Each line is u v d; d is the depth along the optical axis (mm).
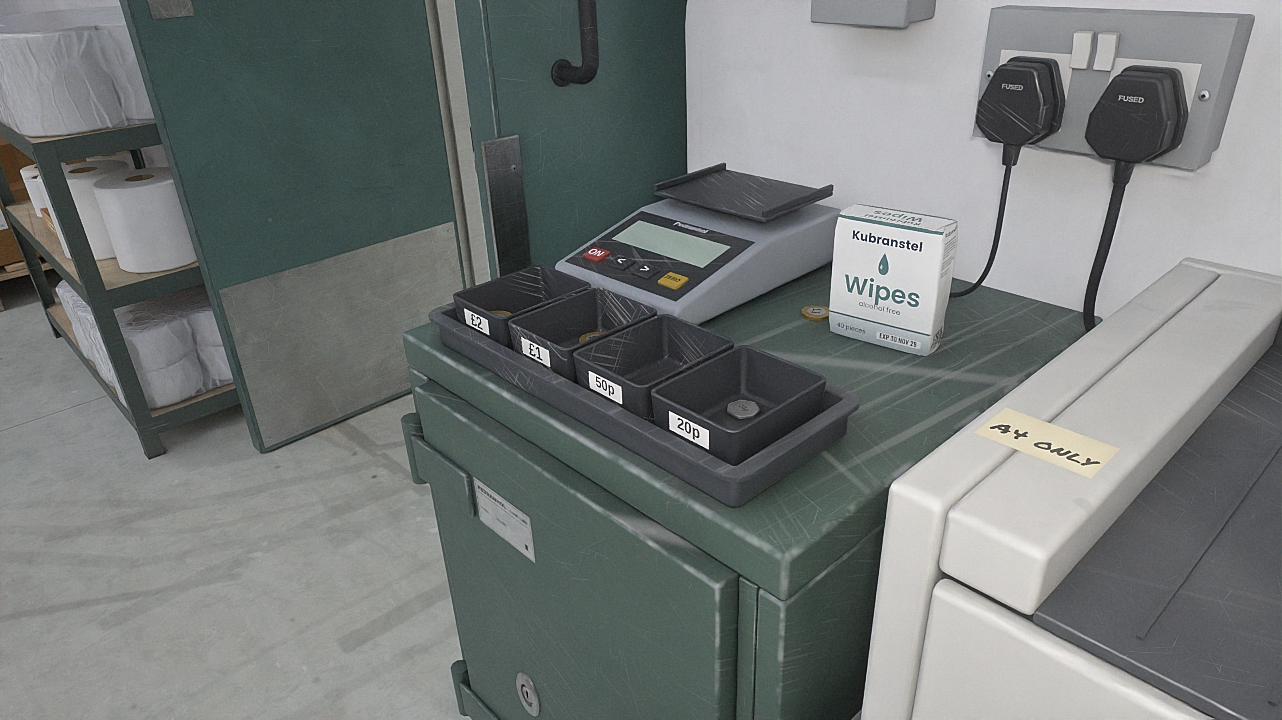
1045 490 337
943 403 532
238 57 1677
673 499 464
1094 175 607
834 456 486
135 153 2646
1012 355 584
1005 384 550
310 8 1742
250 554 1673
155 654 1449
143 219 1846
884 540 360
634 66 880
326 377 2032
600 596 542
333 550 1673
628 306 601
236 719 1322
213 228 1747
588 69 783
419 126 1995
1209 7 524
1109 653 298
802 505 447
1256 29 511
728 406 521
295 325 1936
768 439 464
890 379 562
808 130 775
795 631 443
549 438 544
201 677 1400
